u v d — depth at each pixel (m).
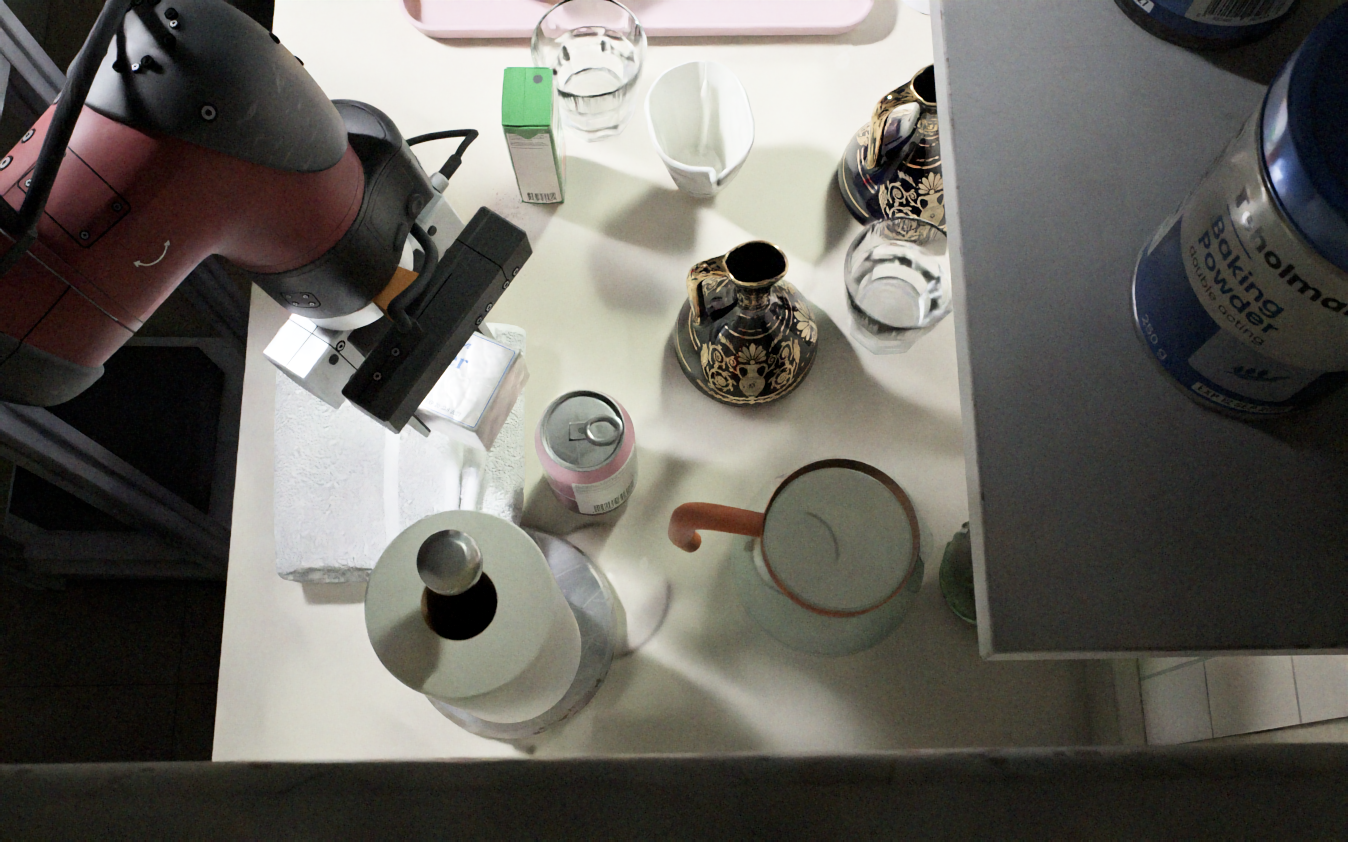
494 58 1.043
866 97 1.036
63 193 0.529
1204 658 0.744
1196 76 0.486
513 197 1.009
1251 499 0.441
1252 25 0.469
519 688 0.711
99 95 0.533
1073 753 0.224
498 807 0.219
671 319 0.982
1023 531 0.437
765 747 0.896
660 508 0.942
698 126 0.993
